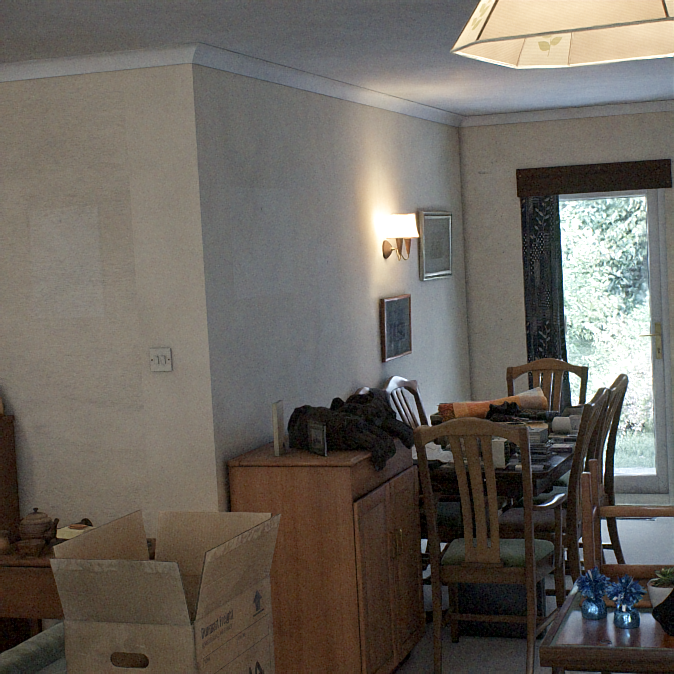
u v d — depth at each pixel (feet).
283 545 17.183
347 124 22.334
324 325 21.024
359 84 22.008
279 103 19.513
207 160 17.144
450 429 18.048
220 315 17.383
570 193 28.632
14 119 17.624
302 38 16.686
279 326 19.271
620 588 12.470
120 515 17.596
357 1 14.287
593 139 28.451
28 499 18.005
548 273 28.984
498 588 20.100
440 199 27.735
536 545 19.066
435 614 18.660
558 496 18.934
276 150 19.353
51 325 17.692
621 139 28.272
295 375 19.804
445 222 27.721
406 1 14.446
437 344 27.201
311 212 20.624
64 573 9.491
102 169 17.286
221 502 17.249
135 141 17.112
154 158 17.049
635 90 25.443
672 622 11.994
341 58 18.725
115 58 17.003
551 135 28.716
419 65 19.958
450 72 21.032
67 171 17.443
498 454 19.728
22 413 17.931
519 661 19.044
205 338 17.025
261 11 14.586
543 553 18.967
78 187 17.412
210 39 16.369
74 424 17.701
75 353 17.615
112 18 14.525
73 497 17.791
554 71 21.646
